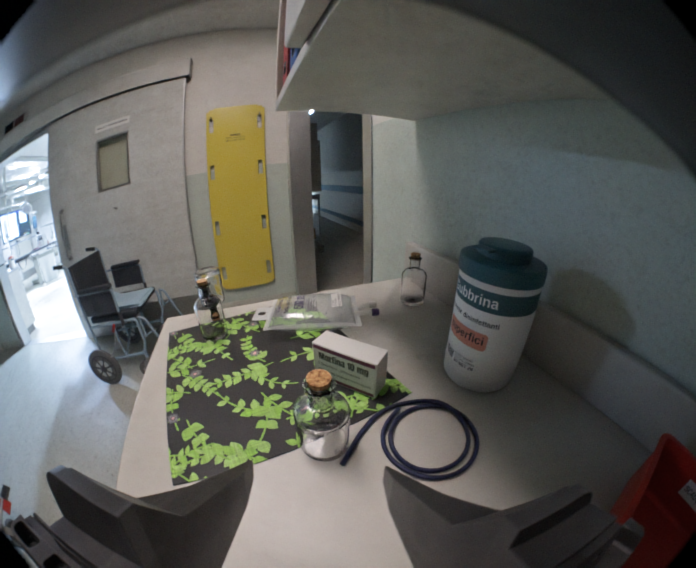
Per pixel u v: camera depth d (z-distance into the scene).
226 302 2.313
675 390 0.102
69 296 2.664
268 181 2.076
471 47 0.155
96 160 1.287
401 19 0.128
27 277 3.896
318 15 0.128
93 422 0.929
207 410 0.261
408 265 0.624
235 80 1.602
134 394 1.246
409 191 0.597
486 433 0.228
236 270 2.213
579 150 0.211
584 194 0.225
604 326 0.222
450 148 0.438
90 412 0.987
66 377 1.180
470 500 0.160
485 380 0.276
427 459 0.211
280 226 2.265
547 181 0.274
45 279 3.278
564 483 0.143
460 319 0.286
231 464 0.199
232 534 0.059
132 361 1.548
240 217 2.066
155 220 1.731
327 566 0.115
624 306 0.193
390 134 0.613
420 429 0.247
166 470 0.175
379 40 0.167
